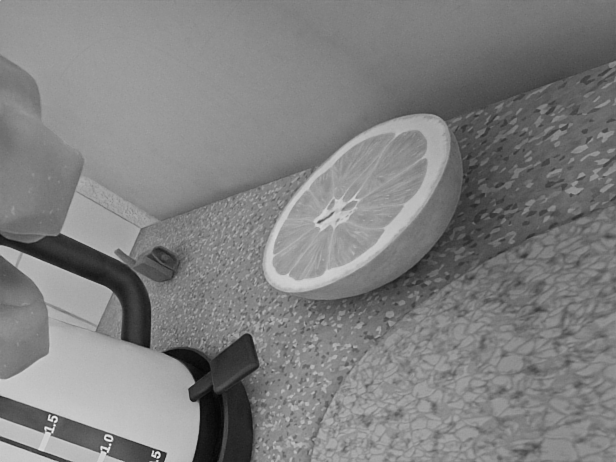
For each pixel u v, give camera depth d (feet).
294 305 0.791
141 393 0.749
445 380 0.487
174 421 0.752
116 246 1.774
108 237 1.753
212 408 0.805
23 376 0.683
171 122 1.067
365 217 0.545
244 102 0.884
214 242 1.153
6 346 0.246
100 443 0.708
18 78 0.182
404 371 0.534
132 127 1.170
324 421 0.617
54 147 0.184
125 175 1.504
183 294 1.219
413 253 0.516
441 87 0.662
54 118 1.313
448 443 0.464
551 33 0.528
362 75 0.702
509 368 0.436
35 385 0.686
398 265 0.527
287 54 0.724
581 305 0.401
